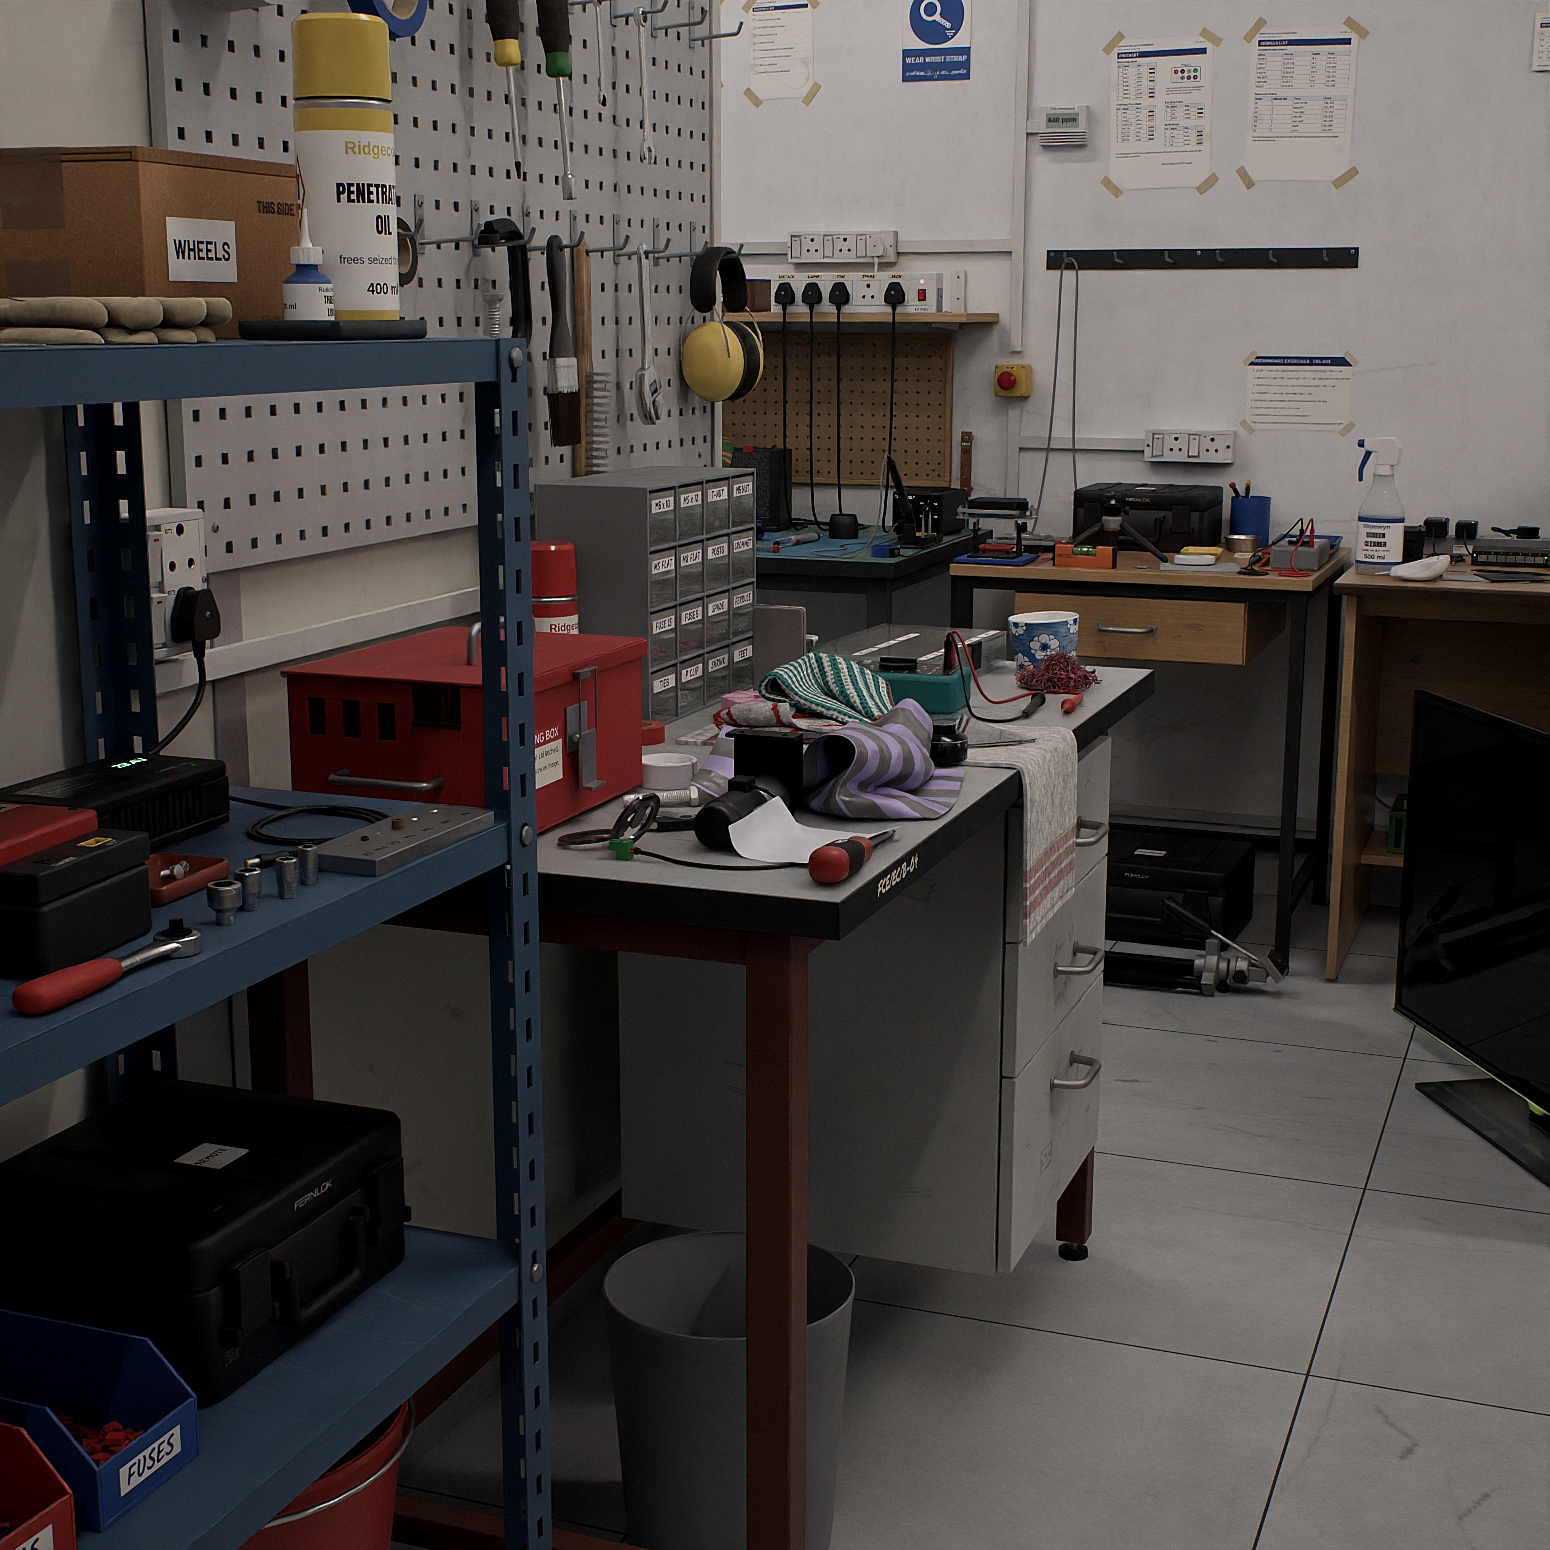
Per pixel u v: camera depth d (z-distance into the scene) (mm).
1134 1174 3174
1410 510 4460
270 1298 1500
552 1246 2658
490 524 1619
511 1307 1746
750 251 4840
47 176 1395
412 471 2176
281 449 1961
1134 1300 2768
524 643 1615
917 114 4666
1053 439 4681
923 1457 2387
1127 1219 3016
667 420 2746
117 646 1760
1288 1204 3068
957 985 2388
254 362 1277
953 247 4679
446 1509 1982
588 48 2466
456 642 1999
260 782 2003
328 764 1845
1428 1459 2385
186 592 1797
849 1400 2512
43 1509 1295
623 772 2014
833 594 4942
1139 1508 2286
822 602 4955
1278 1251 2914
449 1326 1592
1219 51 4422
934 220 4696
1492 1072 3443
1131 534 4239
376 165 1441
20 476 1672
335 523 2052
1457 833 3534
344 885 1439
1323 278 4435
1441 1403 2508
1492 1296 2781
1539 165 4251
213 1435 1433
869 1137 2462
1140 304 4575
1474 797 3475
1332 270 4425
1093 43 4508
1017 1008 2373
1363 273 4405
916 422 4781
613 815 1954
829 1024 2452
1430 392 4403
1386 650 4439
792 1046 1740
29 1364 1443
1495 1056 3438
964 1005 2390
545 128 2384
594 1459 2382
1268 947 4010
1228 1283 2817
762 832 1834
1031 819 2172
